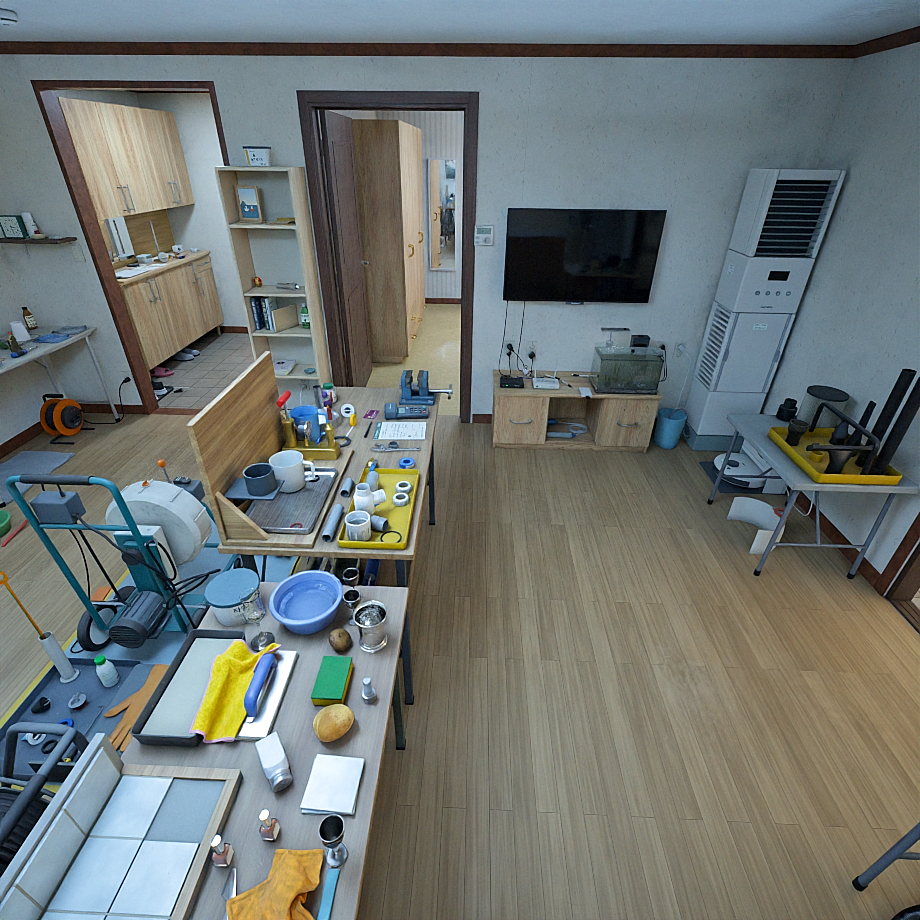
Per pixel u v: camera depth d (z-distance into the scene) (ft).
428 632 7.213
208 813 3.073
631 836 5.075
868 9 6.543
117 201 12.999
